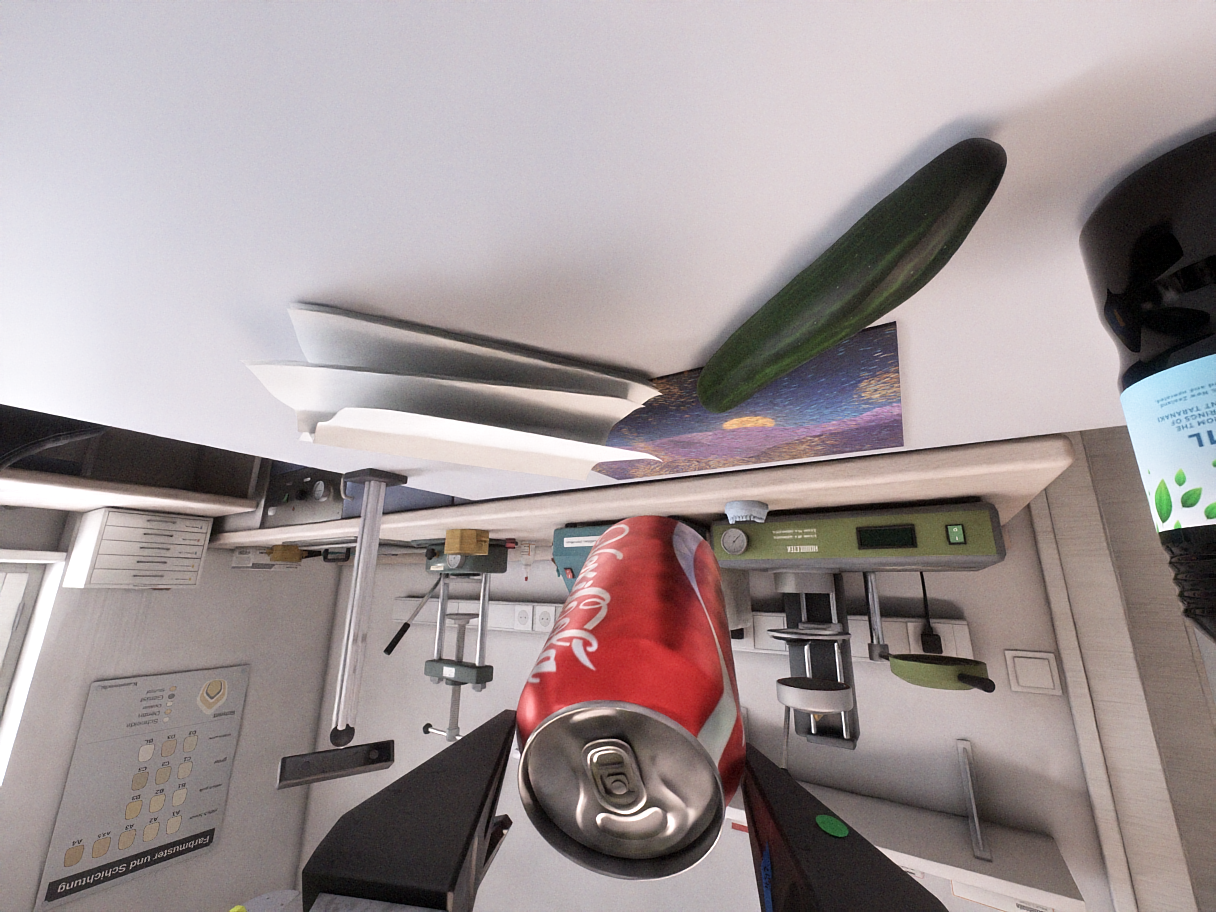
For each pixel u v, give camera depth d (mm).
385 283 246
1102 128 159
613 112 156
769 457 556
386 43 137
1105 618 943
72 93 152
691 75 144
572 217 200
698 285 244
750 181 181
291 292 255
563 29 133
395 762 1989
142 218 204
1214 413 146
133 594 1860
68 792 1654
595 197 190
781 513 912
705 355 318
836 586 1041
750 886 1193
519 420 370
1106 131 160
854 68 142
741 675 1311
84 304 268
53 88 150
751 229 206
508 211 198
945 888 999
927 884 1016
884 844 892
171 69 144
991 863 834
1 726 1723
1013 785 976
